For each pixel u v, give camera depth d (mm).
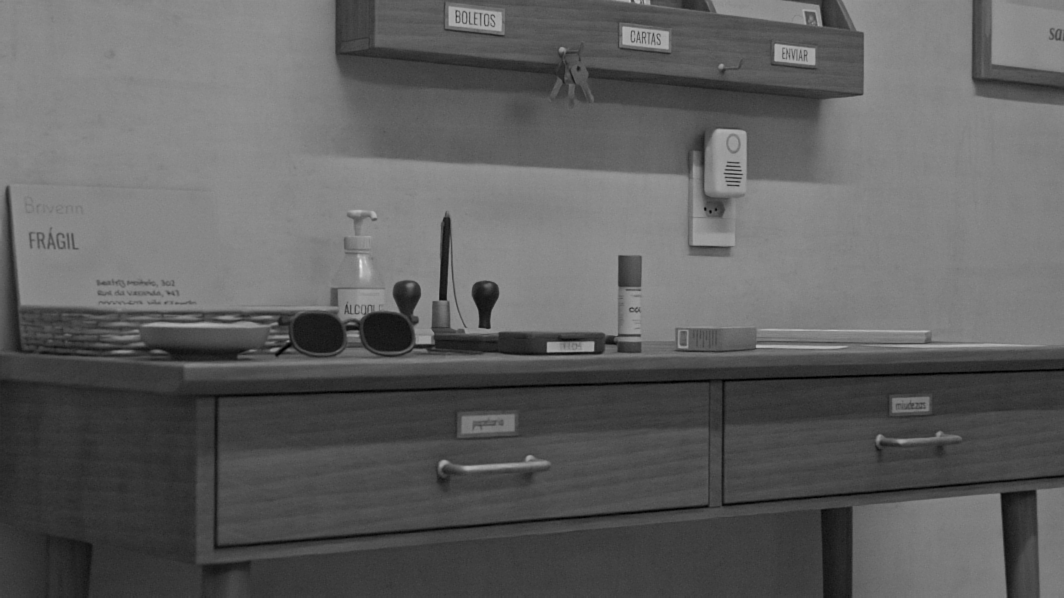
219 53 2169
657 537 2571
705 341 2108
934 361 2259
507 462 1907
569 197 2476
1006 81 2984
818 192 2752
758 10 2651
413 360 1814
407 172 2324
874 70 2821
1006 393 2372
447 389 1864
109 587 2091
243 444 1727
